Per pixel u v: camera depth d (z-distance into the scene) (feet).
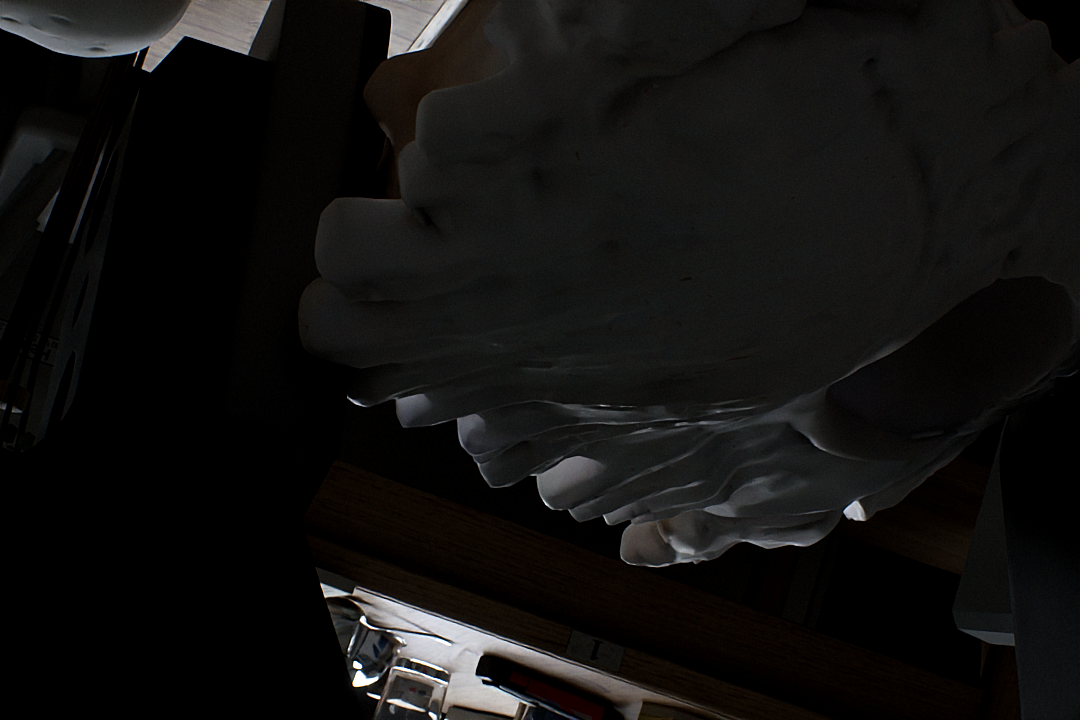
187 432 0.433
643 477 0.529
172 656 0.405
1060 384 0.568
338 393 0.455
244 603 0.417
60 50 2.160
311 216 0.478
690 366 0.459
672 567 9.437
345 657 6.974
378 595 6.330
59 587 0.418
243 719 0.404
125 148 0.493
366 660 7.006
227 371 0.448
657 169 0.424
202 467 0.423
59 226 2.327
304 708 0.409
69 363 0.482
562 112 0.420
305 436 0.446
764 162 0.422
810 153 0.427
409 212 0.440
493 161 0.427
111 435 0.426
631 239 0.437
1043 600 0.577
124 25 2.088
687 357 0.454
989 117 0.453
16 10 2.091
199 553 0.419
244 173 0.496
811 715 6.547
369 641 6.980
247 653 0.411
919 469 0.587
